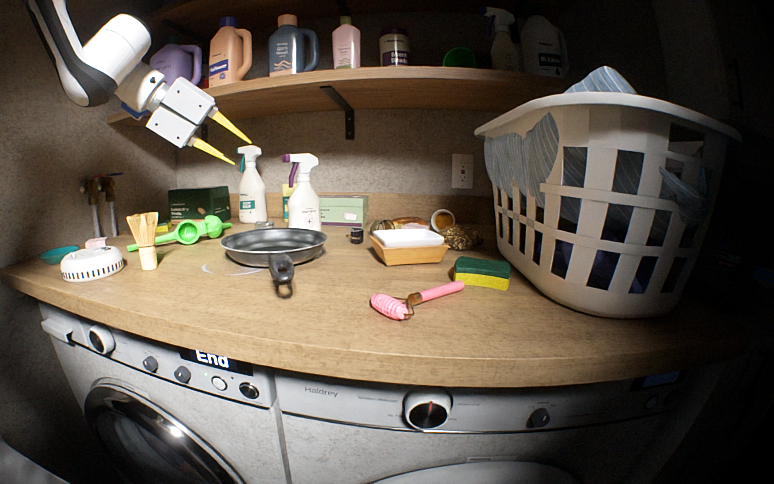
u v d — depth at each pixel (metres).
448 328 0.314
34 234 0.603
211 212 0.966
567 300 0.322
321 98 0.799
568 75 0.749
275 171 1.085
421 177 0.970
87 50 0.320
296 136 1.036
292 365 0.305
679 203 0.203
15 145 0.513
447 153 0.930
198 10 0.761
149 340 0.460
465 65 0.668
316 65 0.770
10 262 0.530
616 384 0.286
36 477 0.120
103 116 0.790
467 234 0.636
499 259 0.554
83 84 0.329
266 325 0.333
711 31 0.304
